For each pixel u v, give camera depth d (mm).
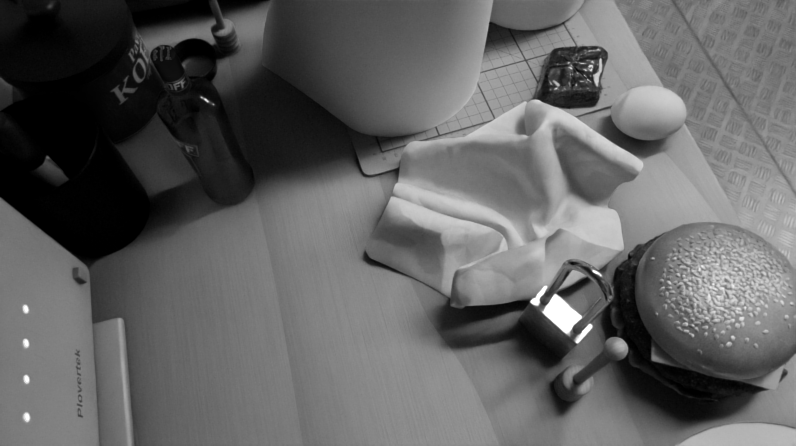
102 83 449
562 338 399
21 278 345
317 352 430
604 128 513
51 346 360
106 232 437
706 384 384
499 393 418
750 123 1417
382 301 447
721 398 417
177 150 503
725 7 1574
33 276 359
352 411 413
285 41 495
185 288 451
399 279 454
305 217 477
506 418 411
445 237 435
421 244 443
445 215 438
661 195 486
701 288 370
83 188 388
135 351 431
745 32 1537
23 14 450
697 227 399
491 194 474
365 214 478
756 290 368
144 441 404
